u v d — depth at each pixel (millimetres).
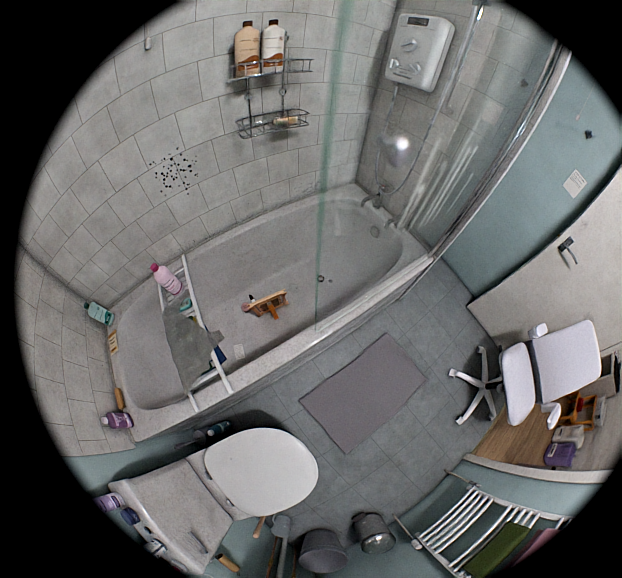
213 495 389
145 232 518
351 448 906
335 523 620
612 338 351
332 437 929
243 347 1001
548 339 742
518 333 1094
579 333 551
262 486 444
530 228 854
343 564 308
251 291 1155
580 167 362
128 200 375
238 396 723
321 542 439
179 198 545
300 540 506
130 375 488
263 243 999
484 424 1012
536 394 775
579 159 342
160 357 763
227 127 463
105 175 239
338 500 723
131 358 548
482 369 1150
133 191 371
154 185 426
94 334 387
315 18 217
